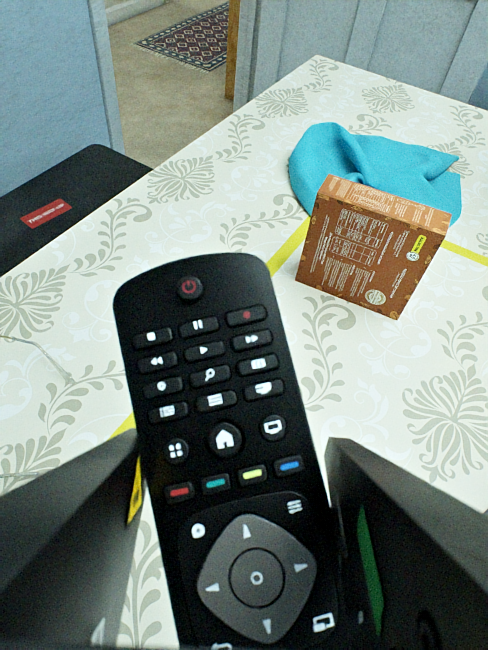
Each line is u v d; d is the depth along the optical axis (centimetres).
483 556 6.1
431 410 45.1
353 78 91.0
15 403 42.5
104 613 9.1
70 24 112.6
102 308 50.3
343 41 171.2
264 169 69.1
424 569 6.9
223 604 12.1
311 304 52.7
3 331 47.5
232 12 226.2
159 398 13.0
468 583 5.6
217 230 59.7
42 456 39.6
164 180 65.7
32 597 5.6
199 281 13.1
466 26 147.5
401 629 7.6
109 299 51.1
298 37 179.5
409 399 45.7
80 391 43.8
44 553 5.9
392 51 164.1
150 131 232.6
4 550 5.7
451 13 147.5
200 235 58.8
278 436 12.7
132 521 11.3
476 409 45.5
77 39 116.3
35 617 5.7
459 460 42.0
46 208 107.7
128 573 11.3
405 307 53.4
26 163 121.0
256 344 13.0
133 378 13.2
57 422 41.7
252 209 62.9
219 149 71.7
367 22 161.4
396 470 10.3
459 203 66.8
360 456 11.5
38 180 114.2
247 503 12.5
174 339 13.2
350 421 43.7
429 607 6.6
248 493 12.5
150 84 264.3
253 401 13.2
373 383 46.6
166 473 12.7
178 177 66.3
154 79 268.5
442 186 69.2
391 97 86.9
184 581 12.3
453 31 150.3
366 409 44.6
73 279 52.6
